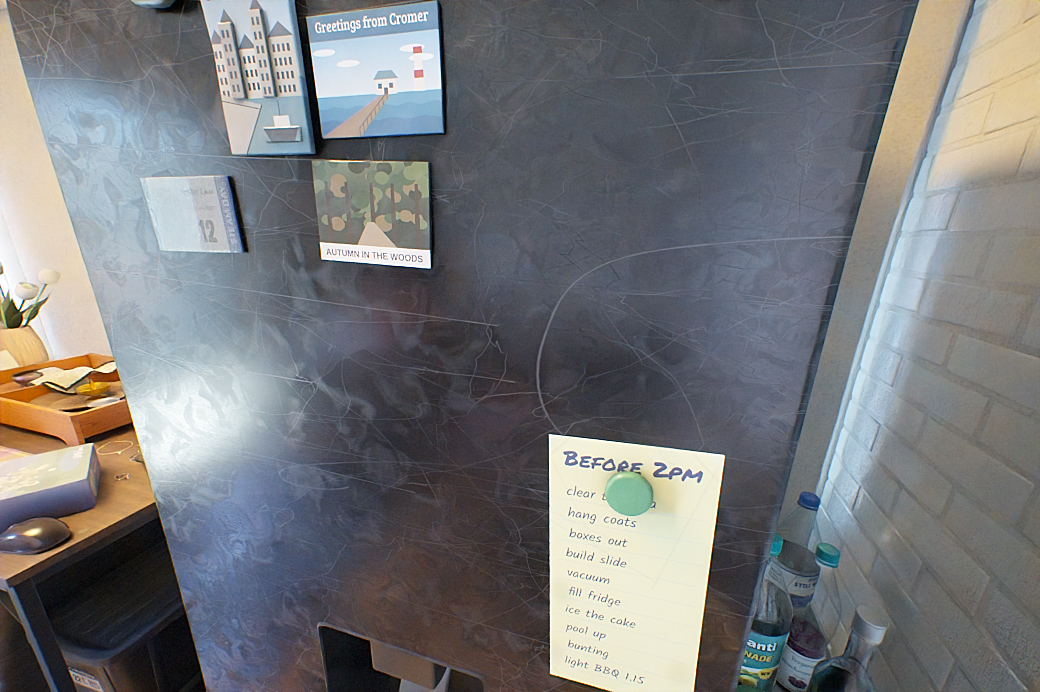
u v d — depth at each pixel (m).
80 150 0.310
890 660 0.756
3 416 1.027
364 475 0.324
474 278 0.251
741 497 0.243
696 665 0.286
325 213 0.264
